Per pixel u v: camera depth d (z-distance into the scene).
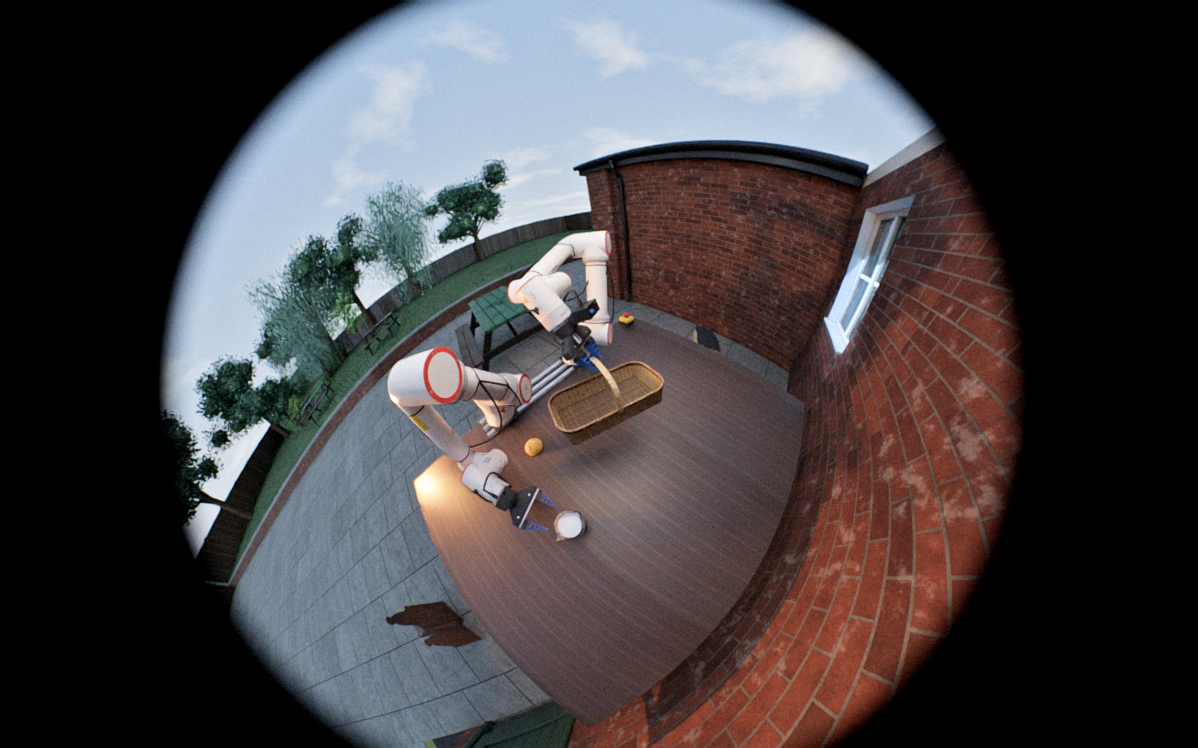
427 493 0.647
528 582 0.426
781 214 0.868
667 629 0.268
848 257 0.483
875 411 0.253
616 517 0.569
